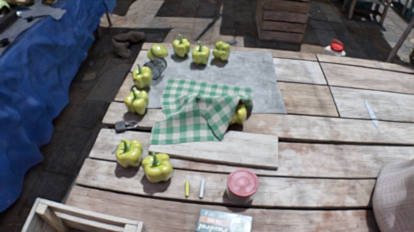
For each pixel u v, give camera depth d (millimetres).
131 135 915
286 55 1290
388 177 657
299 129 928
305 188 752
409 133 892
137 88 1101
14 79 1473
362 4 3641
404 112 982
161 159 758
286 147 869
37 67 1699
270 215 694
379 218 607
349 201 707
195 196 744
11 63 1451
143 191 755
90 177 785
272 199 731
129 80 1146
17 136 1478
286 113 986
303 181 770
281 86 1108
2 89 1371
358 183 750
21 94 1533
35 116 1648
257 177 788
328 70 1199
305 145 873
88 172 799
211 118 905
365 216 665
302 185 760
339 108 1005
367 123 941
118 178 786
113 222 536
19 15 1901
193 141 872
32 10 1953
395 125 927
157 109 1010
